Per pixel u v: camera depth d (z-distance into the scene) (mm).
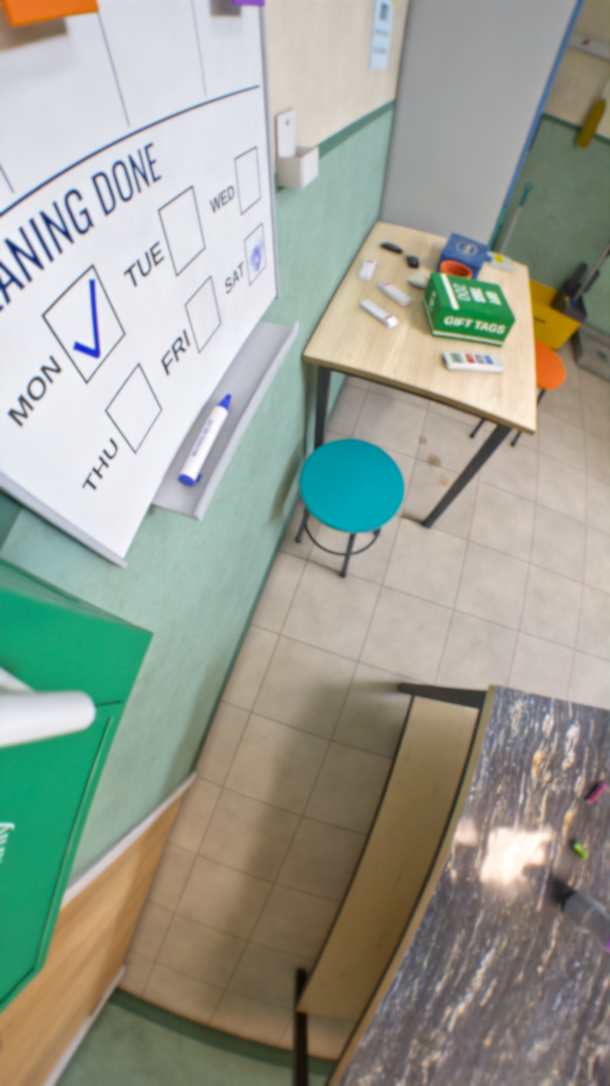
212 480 389
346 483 1011
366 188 769
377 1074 322
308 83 291
